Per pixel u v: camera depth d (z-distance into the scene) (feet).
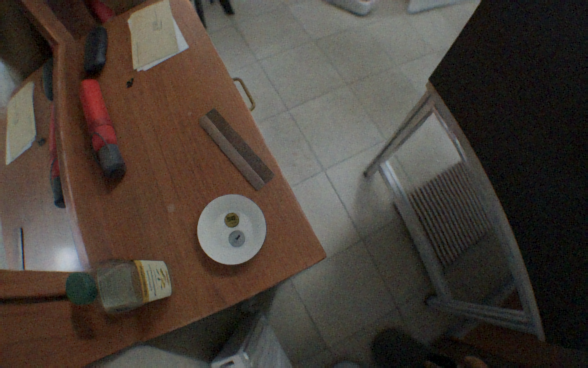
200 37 1.797
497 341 2.795
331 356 3.883
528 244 1.612
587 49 0.710
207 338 2.238
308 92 5.099
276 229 1.440
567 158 1.093
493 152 1.741
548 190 1.312
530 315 1.753
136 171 1.532
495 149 1.709
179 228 1.444
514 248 1.805
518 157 1.508
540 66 1.060
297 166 4.714
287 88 5.126
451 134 2.224
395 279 4.194
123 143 1.583
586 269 1.056
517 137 1.457
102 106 1.532
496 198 1.887
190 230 1.441
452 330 3.897
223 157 1.547
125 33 1.853
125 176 1.525
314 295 4.161
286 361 3.243
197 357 1.838
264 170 1.515
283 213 1.462
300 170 4.695
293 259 1.399
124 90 1.692
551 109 1.103
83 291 0.715
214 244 1.383
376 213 4.489
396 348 3.158
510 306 3.318
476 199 4.498
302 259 1.398
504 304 3.478
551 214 1.327
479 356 2.756
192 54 1.754
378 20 5.671
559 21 0.796
